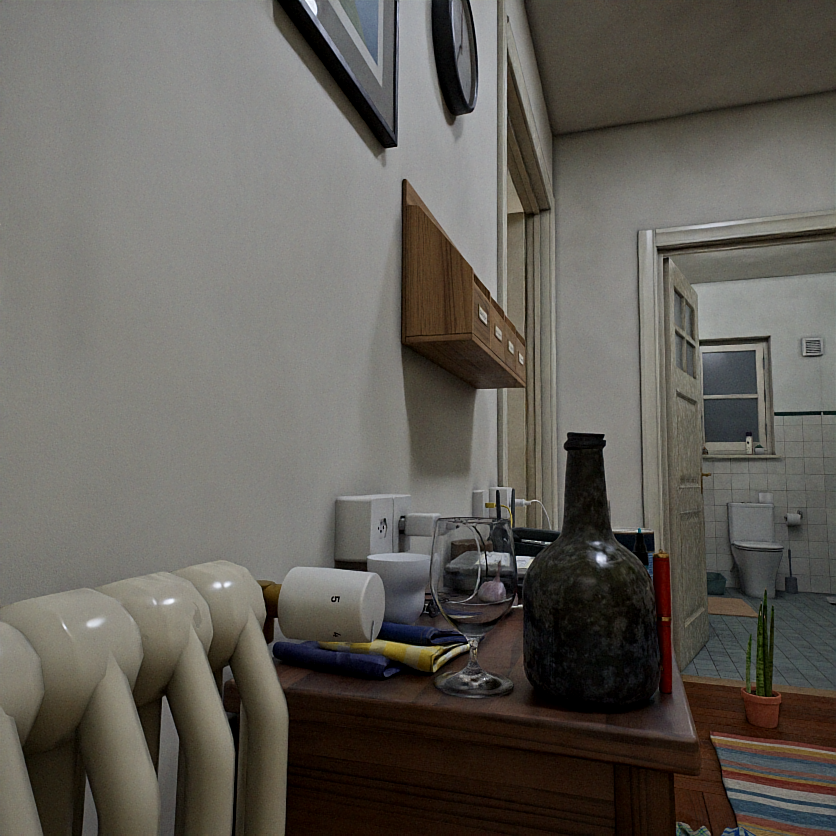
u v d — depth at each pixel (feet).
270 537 2.374
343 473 2.994
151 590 1.154
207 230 2.054
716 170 11.483
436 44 4.580
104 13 1.677
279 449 2.446
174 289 1.897
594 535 1.866
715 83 10.812
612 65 10.332
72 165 1.563
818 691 10.578
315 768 1.926
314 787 1.922
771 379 20.837
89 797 1.581
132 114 1.757
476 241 5.831
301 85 2.683
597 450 1.918
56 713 0.927
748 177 11.318
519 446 11.229
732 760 7.838
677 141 11.723
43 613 0.965
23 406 1.421
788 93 11.112
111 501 1.652
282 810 1.297
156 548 1.804
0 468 1.368
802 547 20.079
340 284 3.005
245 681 1.306
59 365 1.511
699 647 12.760
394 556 2.852
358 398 3.180
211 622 1.250
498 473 6.571
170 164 1.896
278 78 2.505
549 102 11.317
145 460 1.769
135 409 1.737
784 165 11.167
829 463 20.057
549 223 11.643
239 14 2.262
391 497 3.100
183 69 1.966
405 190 3.867
